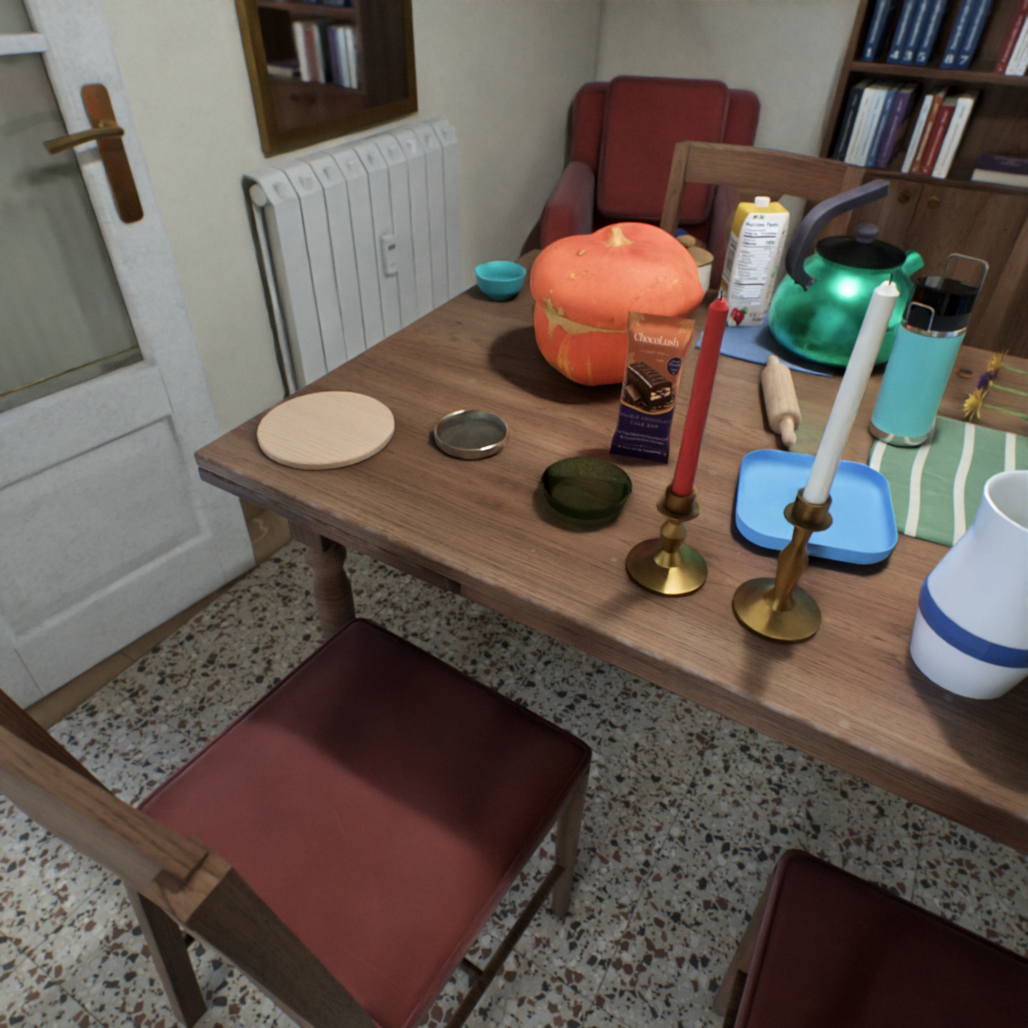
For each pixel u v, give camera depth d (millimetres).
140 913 955
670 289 982
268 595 1825
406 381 1127
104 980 1177
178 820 901
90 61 1177
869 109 2277
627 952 1220
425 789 932
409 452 981
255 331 1843
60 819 457
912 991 776
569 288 1007
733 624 756
